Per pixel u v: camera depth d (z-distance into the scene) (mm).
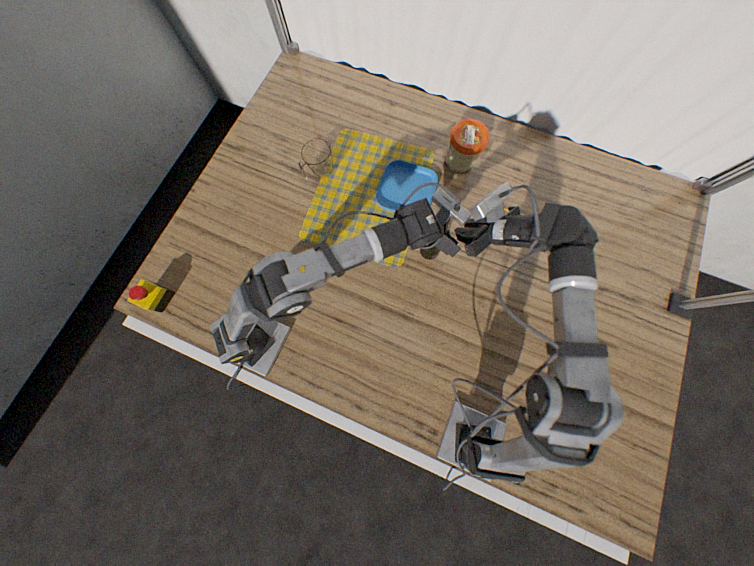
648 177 858
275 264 418
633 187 851
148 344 1634
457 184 856
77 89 1191
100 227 1479
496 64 786
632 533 638
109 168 1414
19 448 1506
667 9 559
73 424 1533
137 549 1393
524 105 857
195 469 1477
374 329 753
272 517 1423
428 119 915
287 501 1439
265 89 948
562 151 882
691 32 574
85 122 1257
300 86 950
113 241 1568
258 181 863
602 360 339
